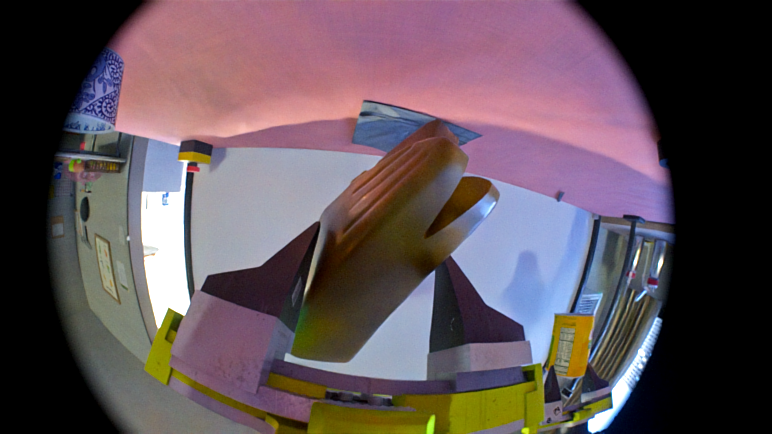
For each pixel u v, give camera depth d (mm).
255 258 499
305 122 277
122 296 814
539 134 159
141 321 820
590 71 51
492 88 120
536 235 431
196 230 506
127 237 715
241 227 491
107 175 694
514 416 50
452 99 157
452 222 82
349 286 101
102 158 497
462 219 81
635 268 356
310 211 470
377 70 136
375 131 277
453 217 82
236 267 508
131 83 98
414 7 67
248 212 483
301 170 459
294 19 81
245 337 55
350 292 104
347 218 96
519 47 68
